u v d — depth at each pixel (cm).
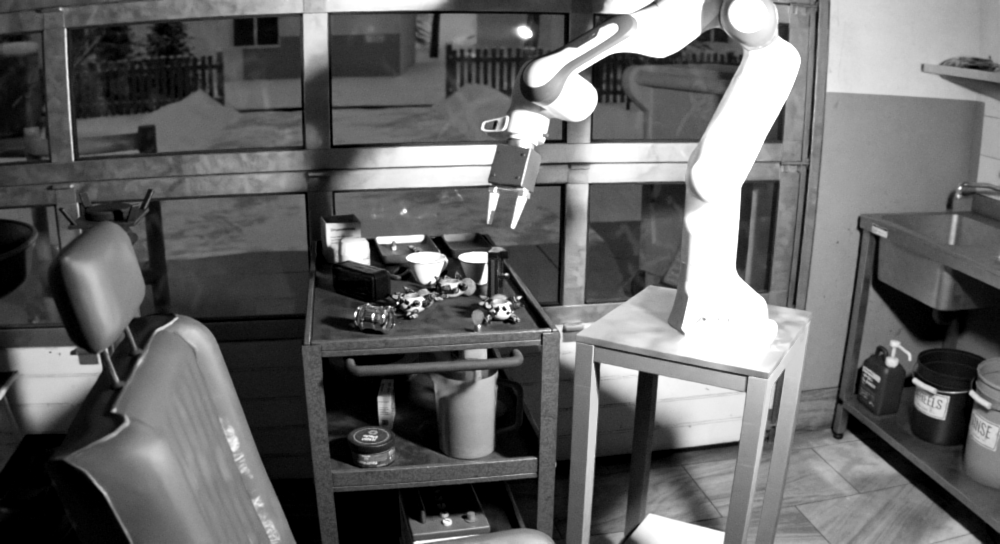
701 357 156.2
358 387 218.0
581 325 263.6
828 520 242.1
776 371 155.9
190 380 121.0
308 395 162.3
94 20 211.4
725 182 153.2
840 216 278.3
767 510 193.9
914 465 271.8
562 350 266.6
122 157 224.4
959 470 235.3
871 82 266.3
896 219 271.7
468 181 245.4
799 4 245.2
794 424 187.3
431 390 217.2
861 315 279.8
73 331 96.7
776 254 271.5
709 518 246.8
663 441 284.0
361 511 221.5
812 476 268.9
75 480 86.4
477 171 245.0
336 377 222.0
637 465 209.6
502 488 233.1
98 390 105.0
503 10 232.8
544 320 174.2
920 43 265.8
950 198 285.7
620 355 164.3
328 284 201.2
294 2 221.3
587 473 175.6
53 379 237.9
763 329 166.7
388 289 189.3
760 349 159.9
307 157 234.5
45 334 233.5
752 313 163.7
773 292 275.1
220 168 230.6
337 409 205.0
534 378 267.6
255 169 232.6
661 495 260.8
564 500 258.7
